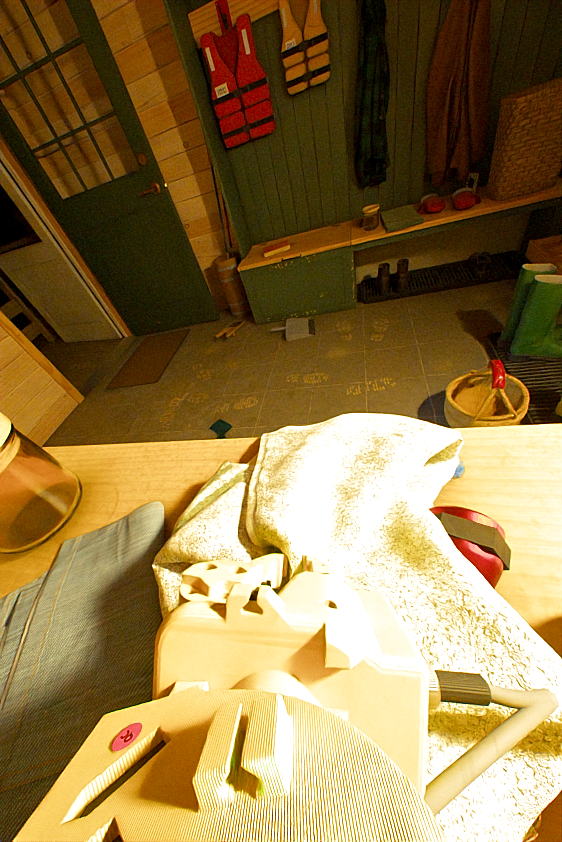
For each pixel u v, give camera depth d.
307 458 0.216
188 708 0.058
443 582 0.140
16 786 0.168
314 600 0.074
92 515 0.304
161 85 1.801
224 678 0.067
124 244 2.323
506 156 1.524
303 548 0.163
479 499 0.215
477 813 0.108
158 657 0.068
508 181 1.582
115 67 1.630
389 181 1.949
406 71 1.601
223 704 0.056
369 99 1.588
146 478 0.319
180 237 2.224
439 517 0.170
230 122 1.797
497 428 0.249
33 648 0.217
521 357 1.388
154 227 2.205
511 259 2.085
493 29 1.461
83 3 1.478
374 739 0.065
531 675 0.110
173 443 0.346
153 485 0.310
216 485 0.244
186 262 2.355
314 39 1.510
